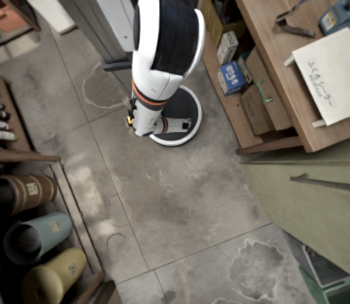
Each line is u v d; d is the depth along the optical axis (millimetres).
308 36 527
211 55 1185
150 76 223
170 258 1334
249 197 1305
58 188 1367
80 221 1346
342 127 514
